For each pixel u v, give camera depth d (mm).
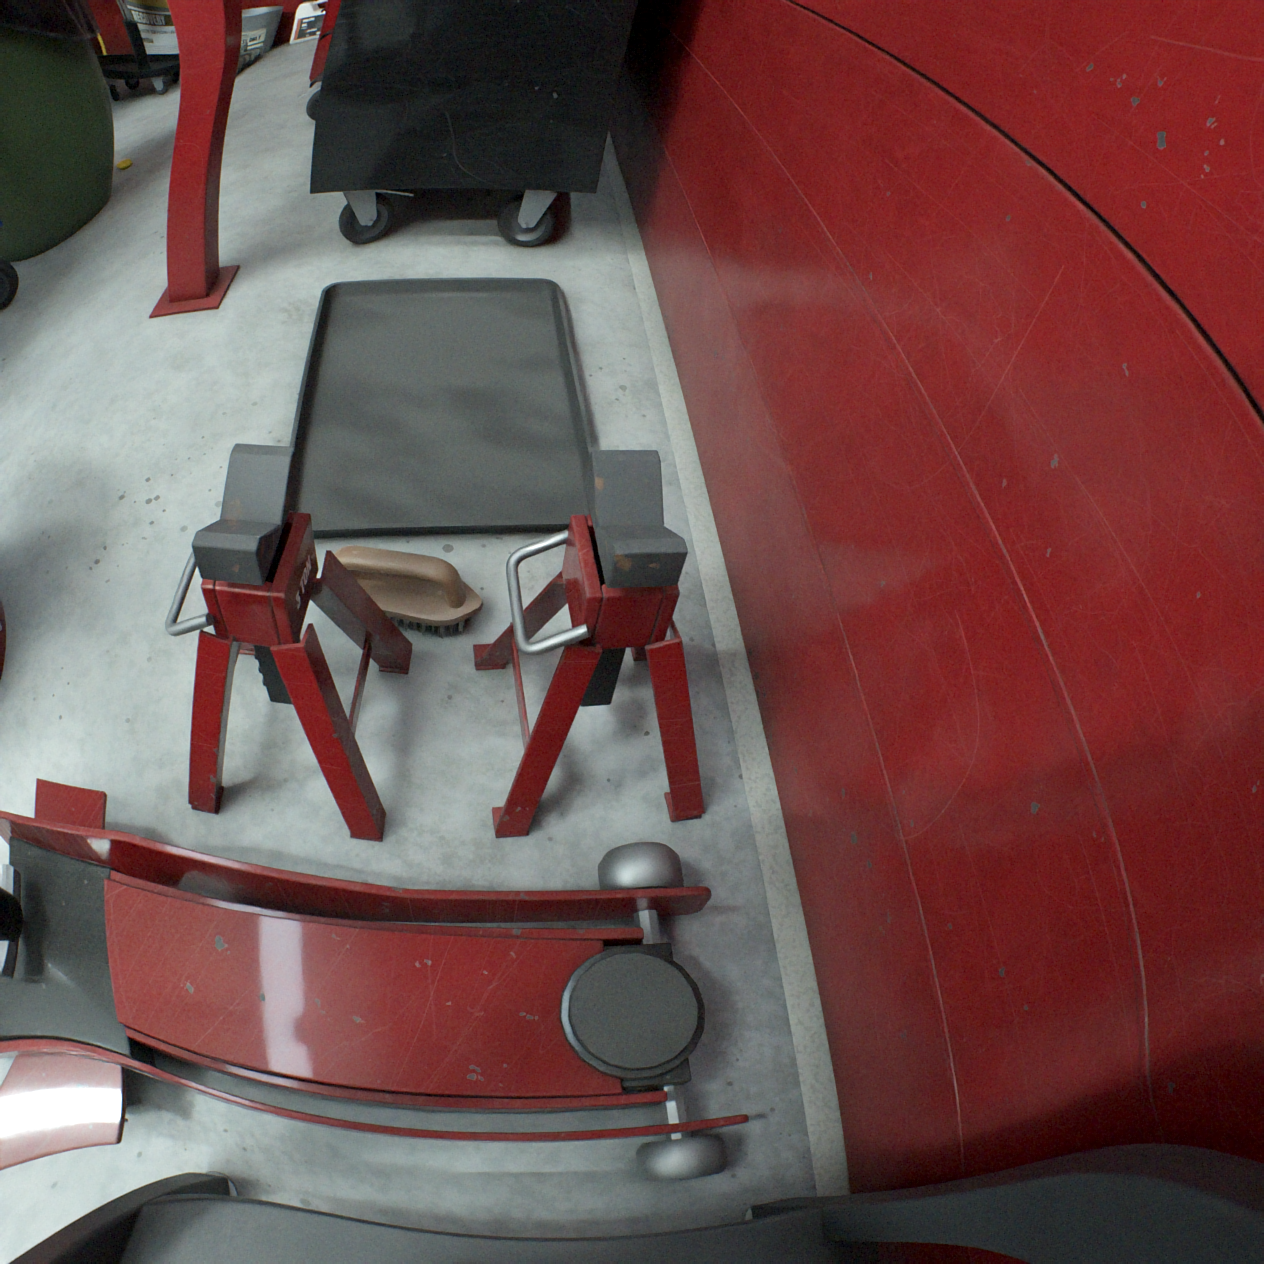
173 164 931
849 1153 590
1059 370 411
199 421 1008
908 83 518
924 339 553
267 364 1096
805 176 735
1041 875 420
